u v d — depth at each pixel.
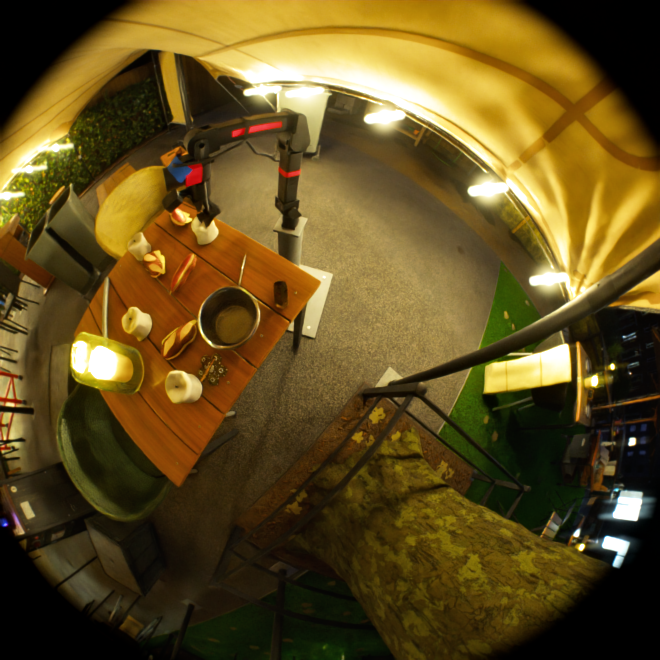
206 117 2.295
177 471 0.359
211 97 2.235
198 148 0.260
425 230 1.762
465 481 1.092
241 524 0.831
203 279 0.525
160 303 0.484
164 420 0.396
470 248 1.835
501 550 0.169
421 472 0.833
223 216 1.475
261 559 0.744
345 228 1.592
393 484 0.792
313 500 0.948
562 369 0.672
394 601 0.185
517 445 1.259
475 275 1.715
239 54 0.376
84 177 1.196
